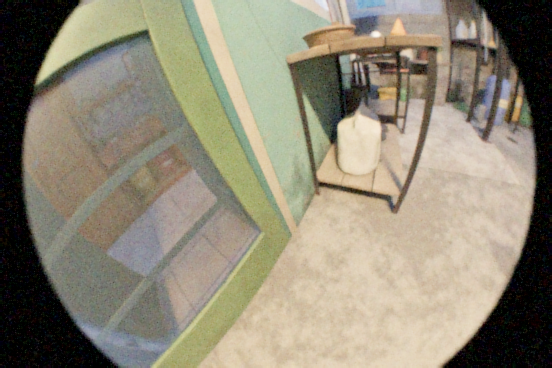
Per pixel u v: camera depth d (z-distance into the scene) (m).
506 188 0.284
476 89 0.633
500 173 0.368
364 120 0.583
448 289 0.244
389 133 0.925
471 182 0.494
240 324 0.414
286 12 0.417
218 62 0.277
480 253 0.238
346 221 0.689
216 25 0.243
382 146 0.836
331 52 0.385
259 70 0.375
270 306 0.464
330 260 0.562
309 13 0.559
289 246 0.675
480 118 0.769
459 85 1.088
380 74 1.819
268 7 0.342
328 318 0.375
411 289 0.334
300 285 0.511
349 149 0.638
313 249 0.628
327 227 0.698
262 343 0.340
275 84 0.442
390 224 0.587
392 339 0.223
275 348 0.318
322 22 0.704
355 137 0.588
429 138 0.943
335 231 0.666
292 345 0.319
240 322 0.421
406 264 0.419
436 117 1.150
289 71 0.493
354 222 0.669
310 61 0.621
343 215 0.722
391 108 1.161
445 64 0.964
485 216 0.320
